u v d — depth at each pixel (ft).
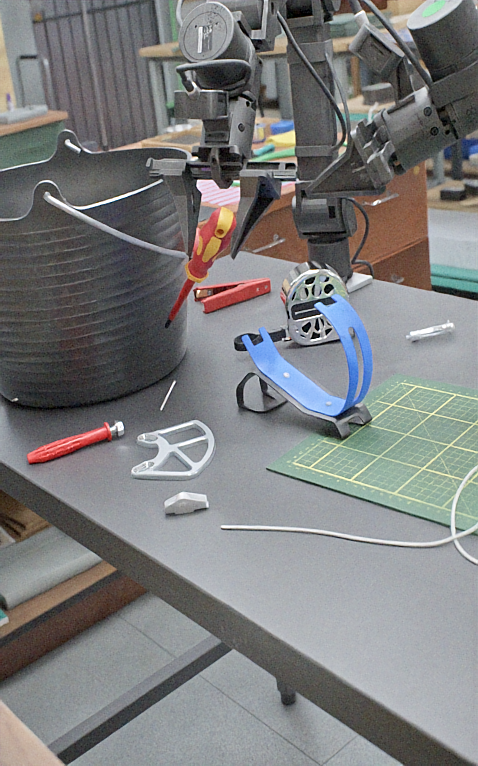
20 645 7.029
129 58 24.583
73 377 3.791
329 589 2.591
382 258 8.482
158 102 17.552
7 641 6.659
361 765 5.829
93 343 3.739
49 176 4.492
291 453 3.280
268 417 3.571
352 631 2.424
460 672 2.241
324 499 3.004
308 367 3.931
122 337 3.777
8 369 3.867
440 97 3.016
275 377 3.536
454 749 2.038
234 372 3.989
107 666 6.973
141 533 2.973
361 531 2.817
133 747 6.221
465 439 3.201
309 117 4.391
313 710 6.296
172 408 3.757
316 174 4.460
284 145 9.238
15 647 7.005
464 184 14.605
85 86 26.526
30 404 3.911
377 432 3.329
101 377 3.811
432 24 2.912
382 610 2.482
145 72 24.236
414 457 3.141
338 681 2.287
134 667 6.922
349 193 3.198
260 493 3.089
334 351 4.042
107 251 3.607
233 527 2.917
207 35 3.286
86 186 4.517
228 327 4.467
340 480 3.075
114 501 3.172
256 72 3.468
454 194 14.273
